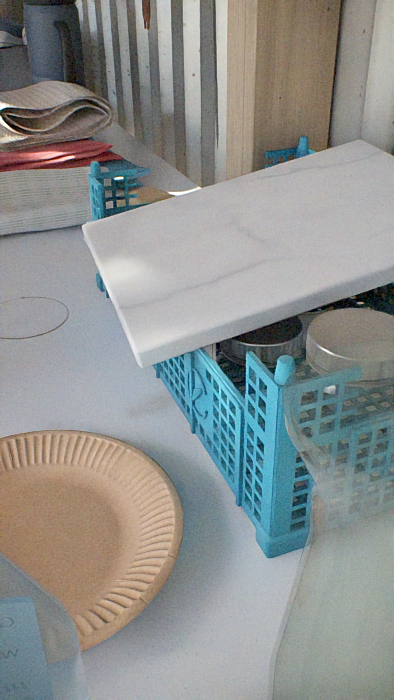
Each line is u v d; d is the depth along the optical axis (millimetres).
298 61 664
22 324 618
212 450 437
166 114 1216
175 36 1076
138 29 1249
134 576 357
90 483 431
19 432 480
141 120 1338
